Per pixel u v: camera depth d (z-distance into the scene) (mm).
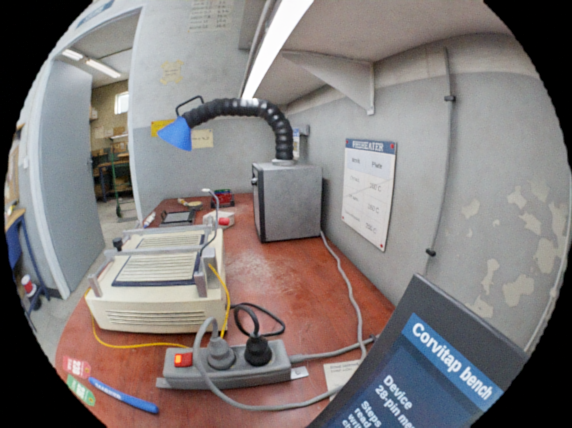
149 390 210
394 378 109
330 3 195
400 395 99
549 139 101
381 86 401
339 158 625
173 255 424
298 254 632
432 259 320
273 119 652
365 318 384
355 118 518
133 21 1676
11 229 596
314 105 762
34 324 603
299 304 433
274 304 433
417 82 305
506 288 178
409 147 356
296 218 693
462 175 255
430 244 325
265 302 438
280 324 379
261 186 638
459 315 88
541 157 123
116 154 4381
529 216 151
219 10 958
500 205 196
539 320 98
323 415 150
